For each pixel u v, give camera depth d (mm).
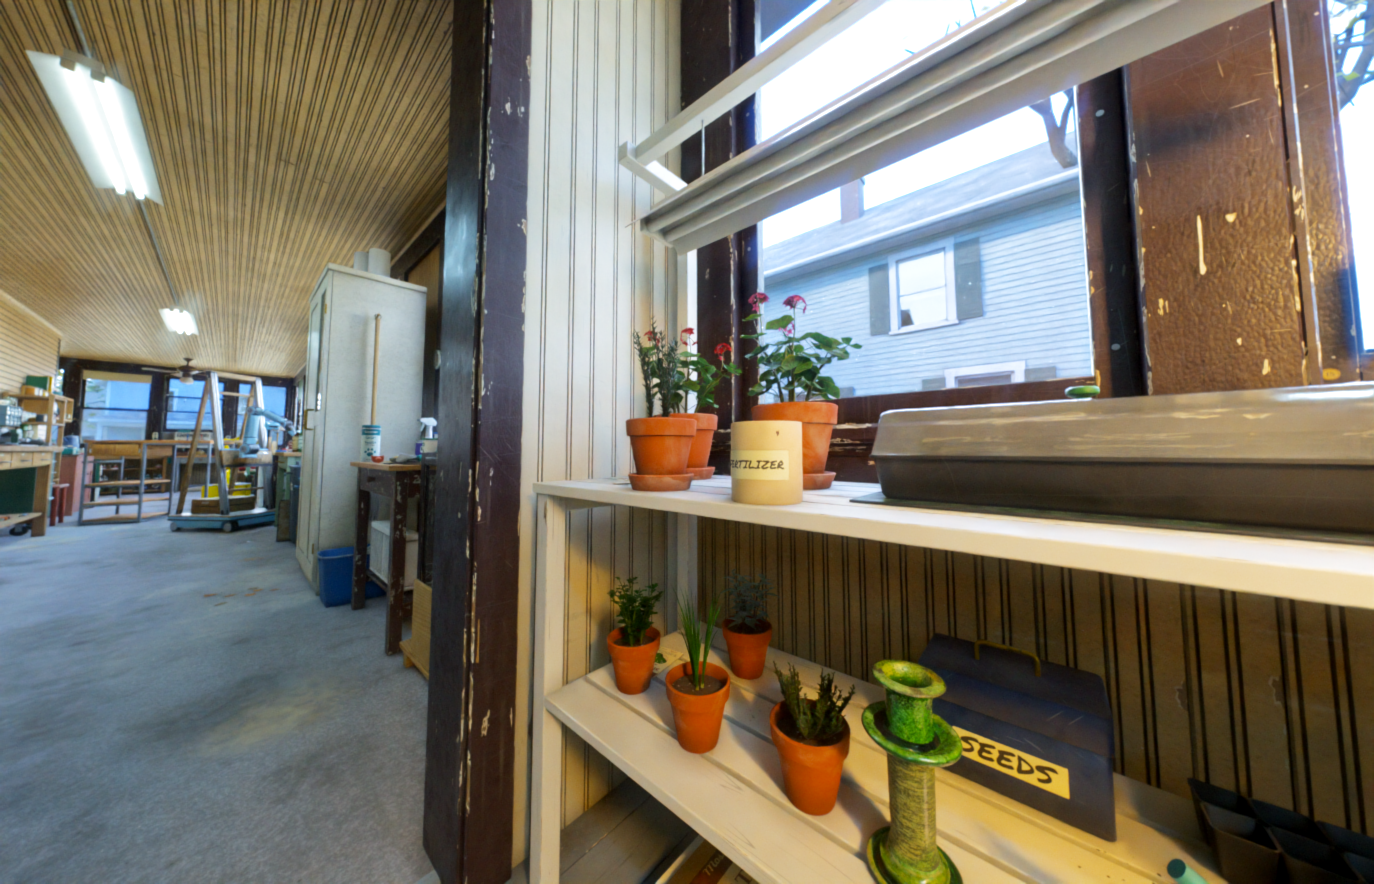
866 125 665
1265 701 542
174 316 4603
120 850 867
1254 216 565
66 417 5817
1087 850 473
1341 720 505
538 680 773
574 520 970
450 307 914
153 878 810
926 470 470
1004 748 539
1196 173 602
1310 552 256
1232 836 426
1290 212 548
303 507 2811
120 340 6454
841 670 911
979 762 556
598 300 1050
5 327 4610
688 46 1324
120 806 974
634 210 1163
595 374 1033
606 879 807
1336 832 436
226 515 4233
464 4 945
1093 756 485
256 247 3501
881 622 860
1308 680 521
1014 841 476
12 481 4000
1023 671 578
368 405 2589
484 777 781
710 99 836
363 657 1671
